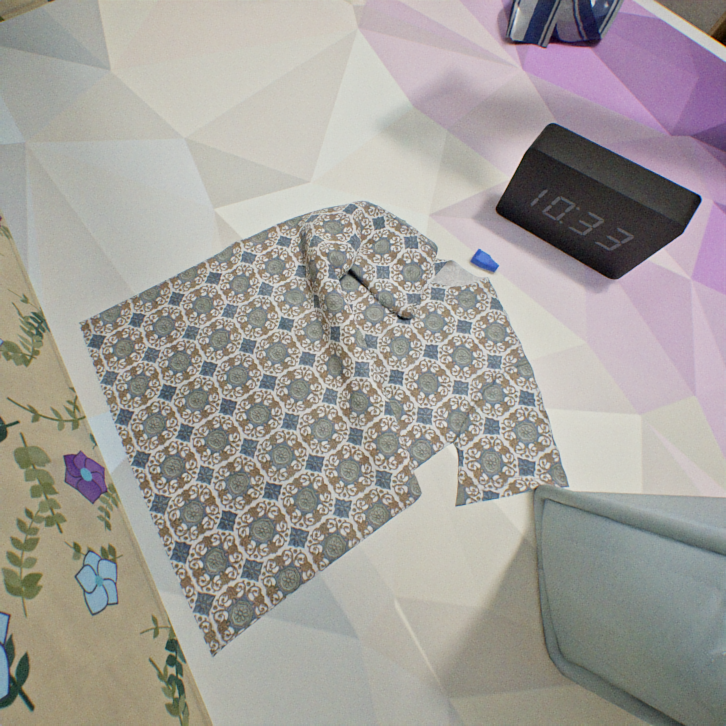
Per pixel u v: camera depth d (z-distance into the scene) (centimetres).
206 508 34.3
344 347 36.8
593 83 51.3
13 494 25.2
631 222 34.6
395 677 29.9
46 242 44.8
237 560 32.8
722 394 36.8
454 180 46.4
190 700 28.6
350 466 35.0
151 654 27.8
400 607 31.5
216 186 47.0
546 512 31.6
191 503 34.5
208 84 53.2
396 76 52.8
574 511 28.7
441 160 47.5
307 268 41.0
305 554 32.8
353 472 34.8
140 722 23.9
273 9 58.4
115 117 51.5
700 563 19.1
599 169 34.1
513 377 37.7
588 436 35.8
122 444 36.4
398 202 45.5
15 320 36.4
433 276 41.3
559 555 28.1
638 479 34.4
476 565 32.4
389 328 39.8
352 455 35.3
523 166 37.4
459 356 38.5
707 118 48.7
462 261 42.5
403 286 41.0
